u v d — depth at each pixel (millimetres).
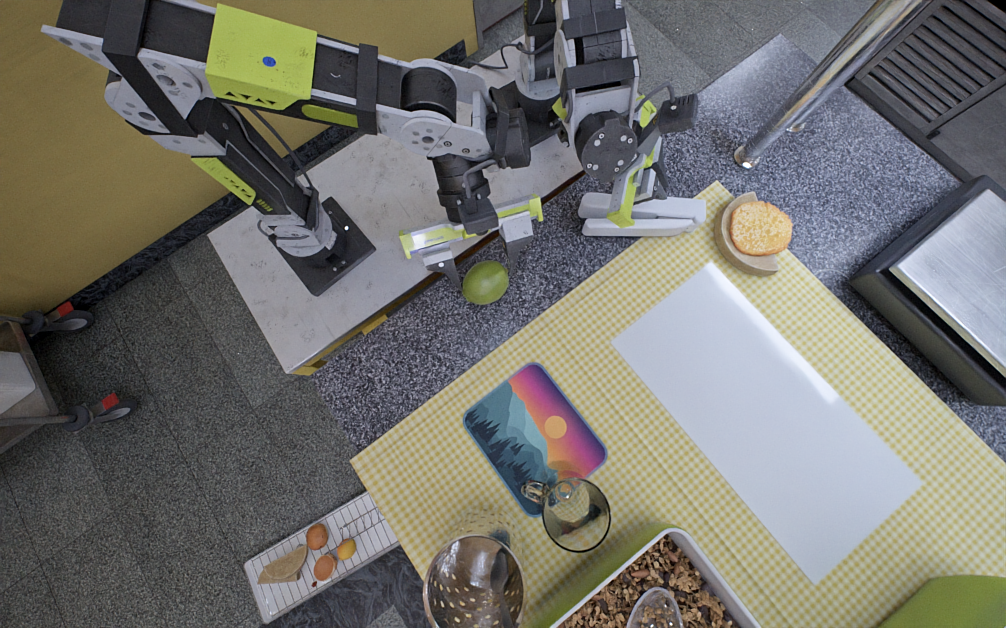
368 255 730
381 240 740
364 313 709
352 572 1339
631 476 567
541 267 645
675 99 416
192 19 311
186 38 307
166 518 1433
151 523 1431
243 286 731
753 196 629
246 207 1708
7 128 1040
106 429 1516
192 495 1447
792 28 1793
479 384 605
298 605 1350
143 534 1424
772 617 520
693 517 551
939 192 644
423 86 367
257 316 716
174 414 1517
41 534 1439
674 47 1798
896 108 1558
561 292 634
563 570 543
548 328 620
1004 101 1300
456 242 732
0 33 905
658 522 469
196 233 1668
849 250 629
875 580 524
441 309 636
